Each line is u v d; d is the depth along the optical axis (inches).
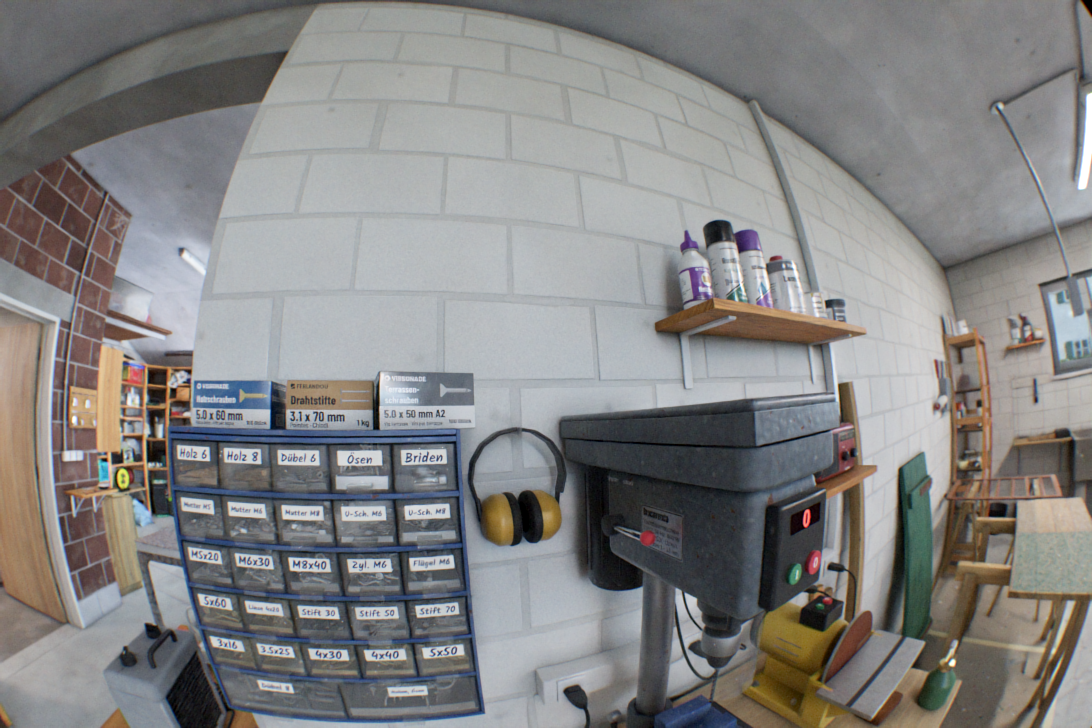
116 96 14.18
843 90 31.20
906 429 43.72
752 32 27.16
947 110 23.70
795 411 9.88
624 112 30.34
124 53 13.29
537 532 18.57
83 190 38.90
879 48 21.10
